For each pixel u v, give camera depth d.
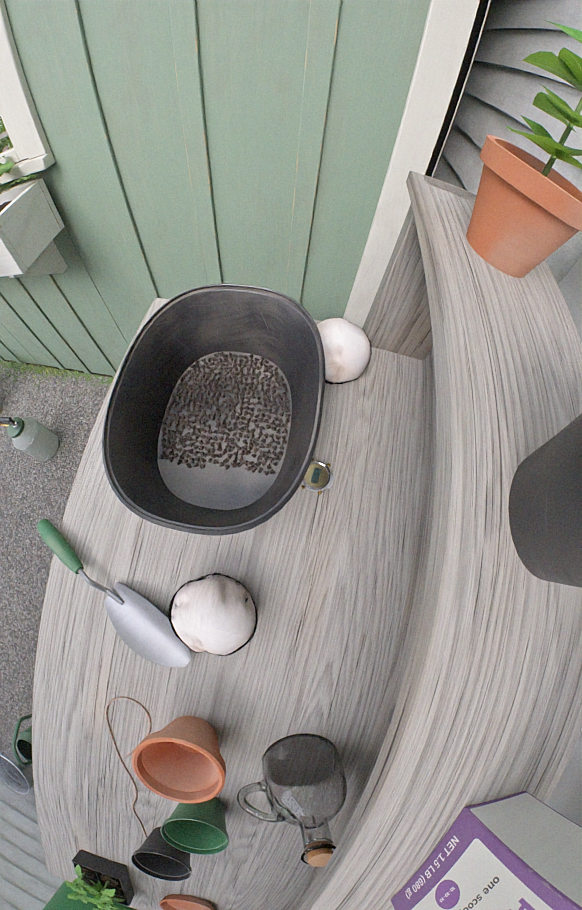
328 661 0.382
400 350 0.548
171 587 0.414
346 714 0.350
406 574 0.427
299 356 0.467
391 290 0.425
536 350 0.173
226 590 0.351
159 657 0.357
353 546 0.442
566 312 0.195
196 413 0.503
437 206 0.234
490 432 0.149
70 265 0.797
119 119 0.366
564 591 0.117
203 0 0.138
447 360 0.165
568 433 0.100
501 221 0.163
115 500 0.454
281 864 0.212
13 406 1.463
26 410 1.455
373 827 0.073
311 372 0.426
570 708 0.088
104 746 0.307
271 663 0.380
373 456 0.490
